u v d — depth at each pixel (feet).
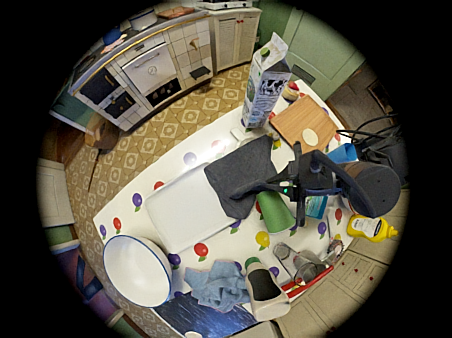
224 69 4.346
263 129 1.230
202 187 1.140
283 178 0.715
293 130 1.210
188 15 1.435
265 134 1.142
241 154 1.060
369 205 0.237
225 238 1.080
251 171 1.071
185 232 1.081
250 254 1.057
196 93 4.130
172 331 2.787
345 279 2.159
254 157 1.080
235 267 0.983
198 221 1.096
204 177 1.153
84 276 2.990
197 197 1.127
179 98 4.104
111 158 3.782
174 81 3.727
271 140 1.157
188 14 1.438
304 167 0.401
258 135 1.219
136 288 0.855
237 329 0.897
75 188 3.607
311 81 3.923
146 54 1.841
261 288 0.619
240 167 1.069
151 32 1.438
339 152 0.950
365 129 4.053
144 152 3.799
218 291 0.818
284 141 1.213
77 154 3.843
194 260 1.047
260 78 0.595
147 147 3.823
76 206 3.492
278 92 0.707
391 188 0.192
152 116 4.002
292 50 3.045
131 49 1.546
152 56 1.981
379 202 0.226
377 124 4.169
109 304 2.841
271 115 1.257
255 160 1.079
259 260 0.996
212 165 1.039
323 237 1.067
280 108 1.274
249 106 0.910
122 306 2.888
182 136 3.867
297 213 0.632
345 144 0.915
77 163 3.776
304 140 1.188
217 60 3.523
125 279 0.859
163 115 3.998
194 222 1.095
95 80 1.510
